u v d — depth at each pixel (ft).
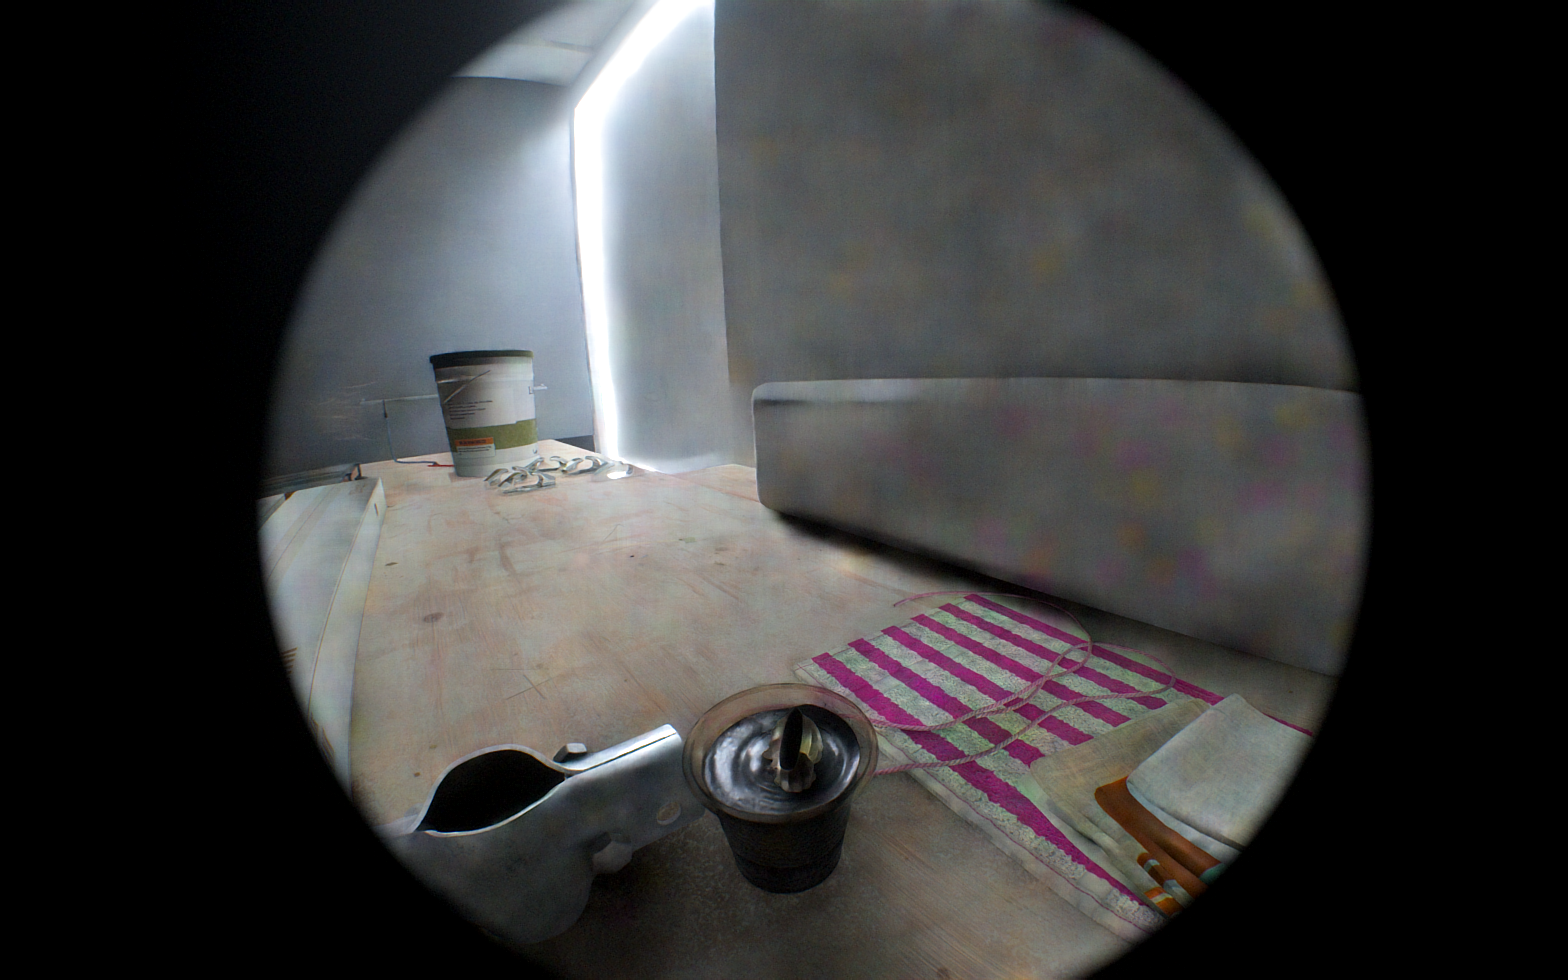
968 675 1.277
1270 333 1.604
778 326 3.816
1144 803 0.766
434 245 5.913
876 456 2.179
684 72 4.554
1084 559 1.560
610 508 3.163
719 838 0.829
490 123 5.974
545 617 1.682
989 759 0.979
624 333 6.770
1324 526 1.037
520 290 6.778
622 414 7.369
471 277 6.313
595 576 2.048
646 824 0.729
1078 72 1.872
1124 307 2.001
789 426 2.619
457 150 5.791
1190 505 1.293
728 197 4.006
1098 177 1.950
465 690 1.247
